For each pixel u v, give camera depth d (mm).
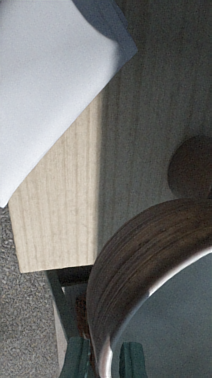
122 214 434
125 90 331
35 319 1477
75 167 362
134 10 289
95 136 349
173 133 386
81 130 338
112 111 339
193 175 358
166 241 109
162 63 329
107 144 360
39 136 285
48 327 1552
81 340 141
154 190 430
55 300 1114
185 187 378
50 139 291
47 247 417
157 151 393
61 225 404
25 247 403
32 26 222
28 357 1637
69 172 363
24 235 391
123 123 352
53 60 245
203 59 344
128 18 291
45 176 354
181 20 310
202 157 351
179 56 331
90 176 377
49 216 389
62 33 233
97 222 425
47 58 243
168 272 99
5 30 218
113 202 415
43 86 257
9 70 239
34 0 211
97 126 343
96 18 231
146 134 372
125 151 375
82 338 144
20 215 372
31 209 373
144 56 317
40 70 248
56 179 362
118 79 321
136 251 117
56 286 1187
